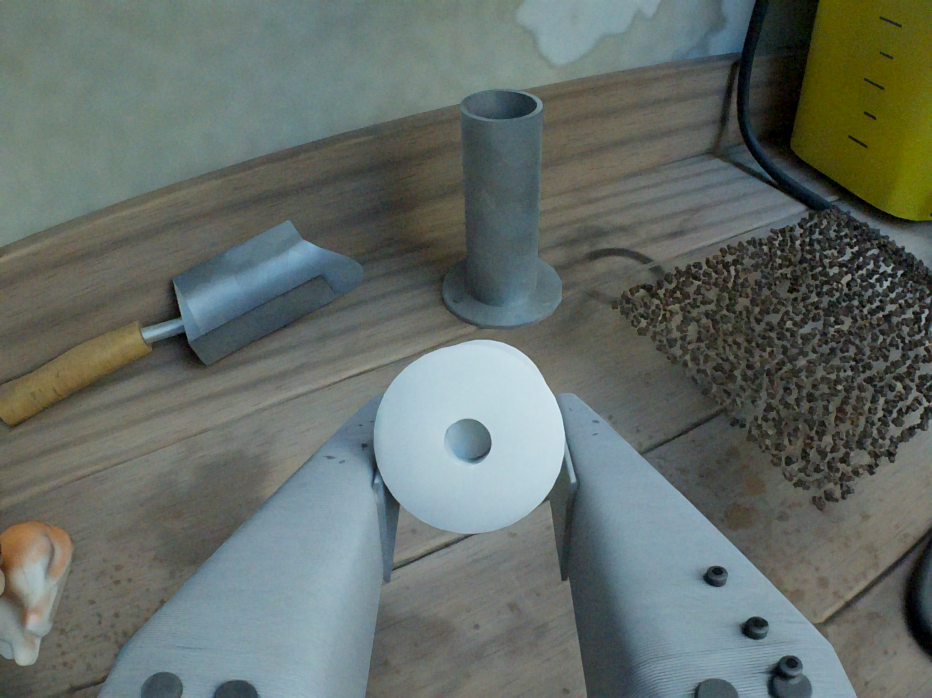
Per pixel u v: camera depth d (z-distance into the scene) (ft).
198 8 1.103
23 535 0.891
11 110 1.045
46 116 1.089
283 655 0.203
